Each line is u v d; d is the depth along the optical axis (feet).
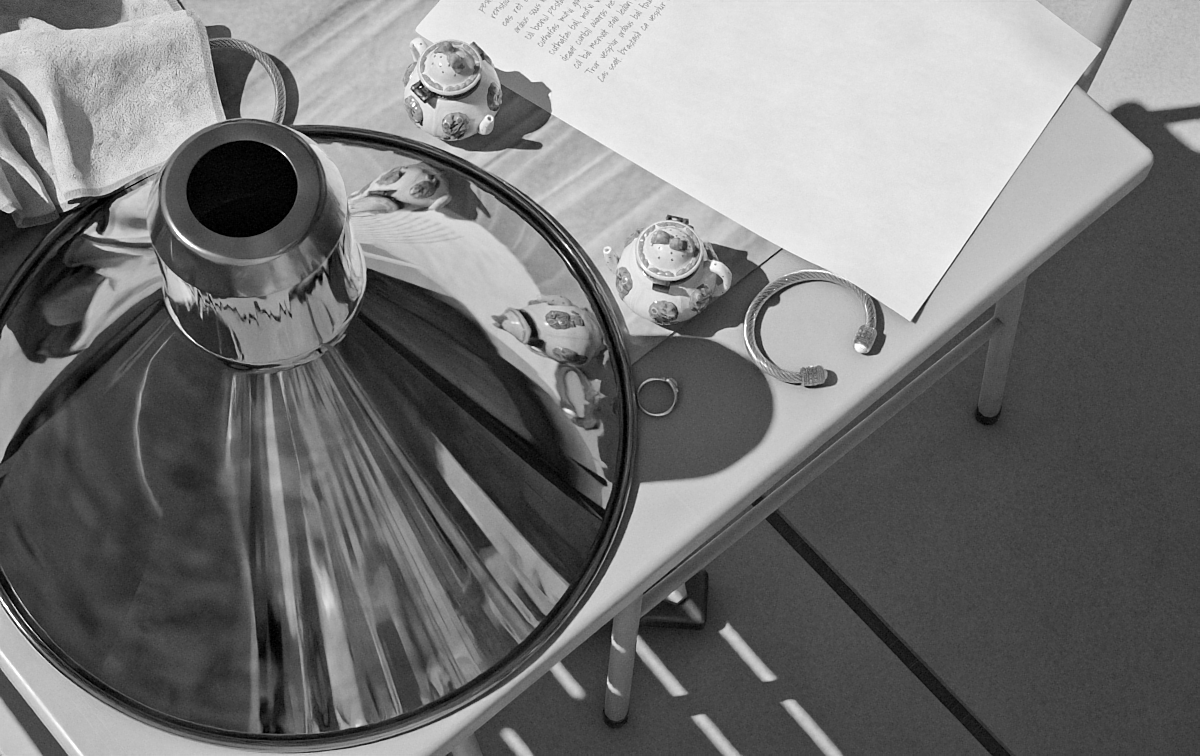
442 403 3.035
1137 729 5.715
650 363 3.443
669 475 3.363
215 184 2.899
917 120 3.635
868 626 5.831
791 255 3.530
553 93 3.643
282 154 2.852
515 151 3.596
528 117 3.625
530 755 5.652
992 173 3.600
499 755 5.650
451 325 3.065
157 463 2.979
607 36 3.693
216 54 3.664
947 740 5.693
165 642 3.106
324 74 3.652
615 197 3.564
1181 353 6.183
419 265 3.056
